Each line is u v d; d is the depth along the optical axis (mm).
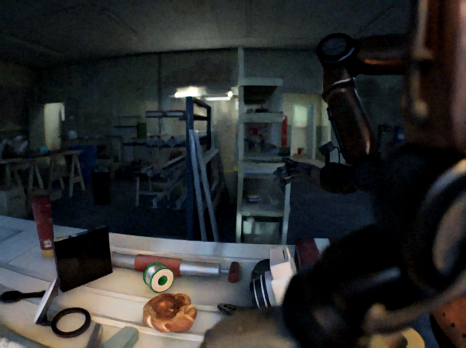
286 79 6535
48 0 3305
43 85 7658
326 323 112
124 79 7203
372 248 118
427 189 83
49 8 3586
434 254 81
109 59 7194
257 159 1992
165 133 7225
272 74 6575
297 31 5044
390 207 108
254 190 2573
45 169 6862
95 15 4147
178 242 840
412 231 86
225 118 6901
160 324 415
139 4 3884
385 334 101
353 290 104
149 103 7183
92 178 3637
